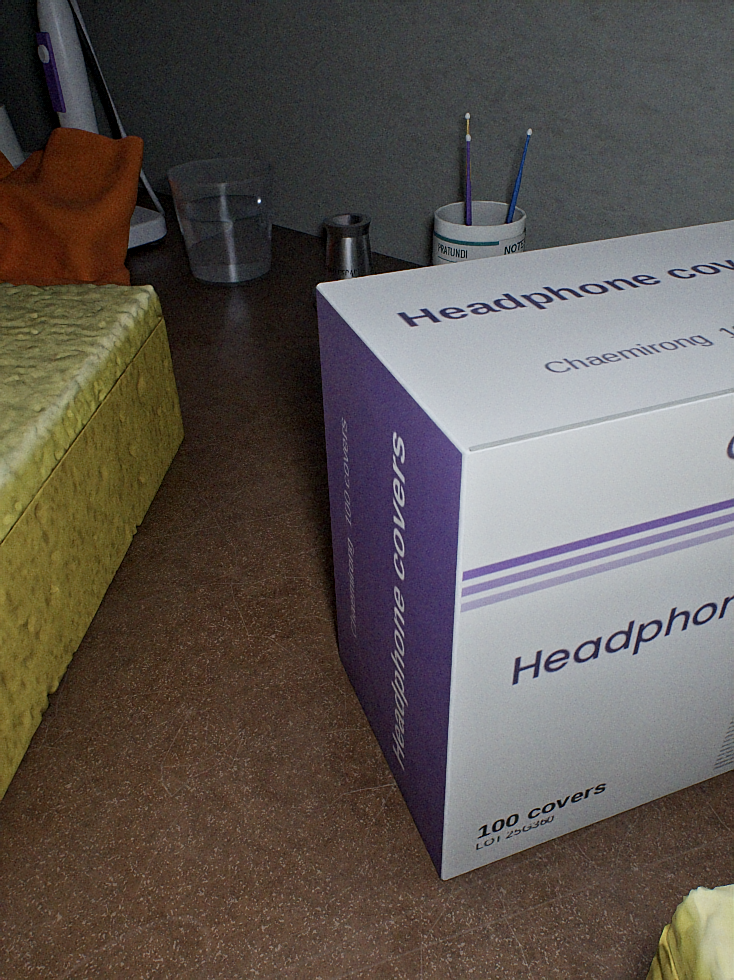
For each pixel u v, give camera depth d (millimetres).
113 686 220
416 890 171
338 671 222
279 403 350
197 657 228
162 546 270
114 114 575
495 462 112
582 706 154
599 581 135
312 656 227
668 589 143
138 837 182
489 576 124
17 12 673
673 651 155
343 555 192
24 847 181
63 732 207
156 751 202
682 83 347
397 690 172
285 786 193
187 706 213
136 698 216
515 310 149
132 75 605
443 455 117
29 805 190
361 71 460
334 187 514
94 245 465
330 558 262
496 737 149
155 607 245
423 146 454
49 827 185
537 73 390
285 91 507
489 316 147
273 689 217
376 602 172
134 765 198
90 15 608
